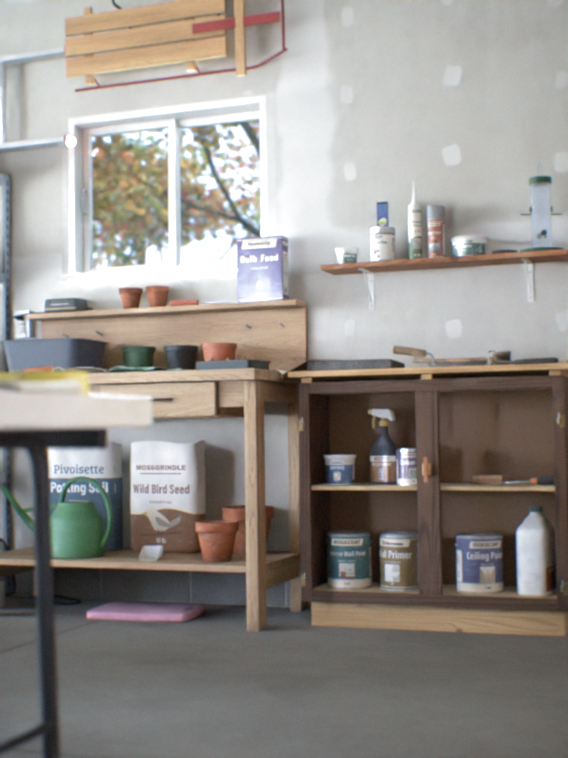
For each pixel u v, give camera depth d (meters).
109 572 4.715
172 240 4.751
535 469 4.035
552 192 4.162
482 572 3.875
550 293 4.152
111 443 4.504
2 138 4.891
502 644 3.618
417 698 2.913
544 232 4.046
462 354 4.254
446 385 3.850
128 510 4.699
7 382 1.397
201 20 4.524
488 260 4.093
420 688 3.025
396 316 4.344
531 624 3.771
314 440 4.131
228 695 2.977
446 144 4.301
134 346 4.463
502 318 4.208
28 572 4.845
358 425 4.259
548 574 3.802
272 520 4.485
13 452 4.894
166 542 4.395
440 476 4.148
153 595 4.644
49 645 1.670
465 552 3.902
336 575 4.050
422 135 4.334
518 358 4.183
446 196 4.294
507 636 3.755
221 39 4.496
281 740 2.537
